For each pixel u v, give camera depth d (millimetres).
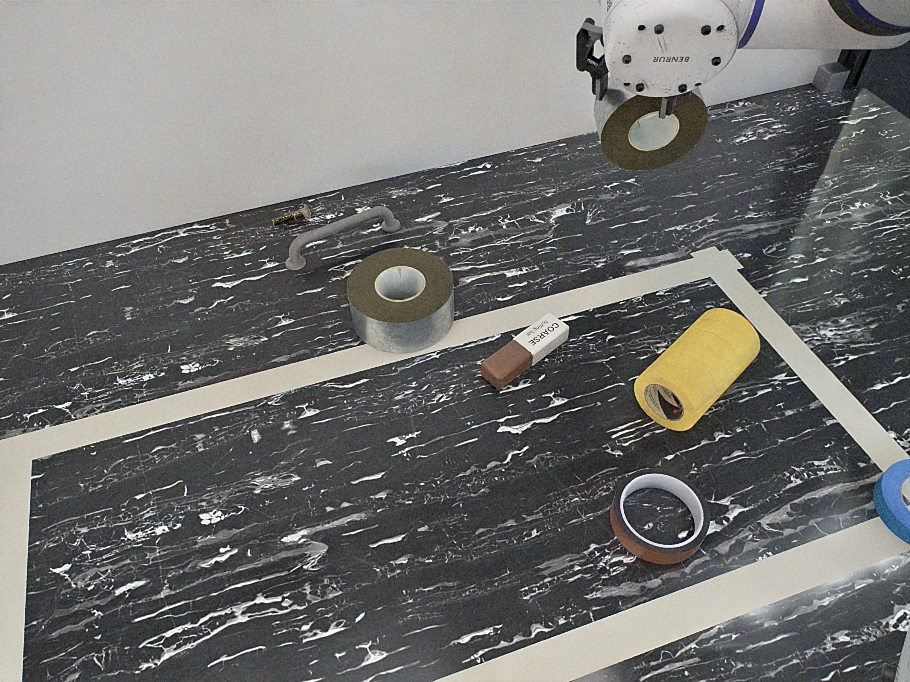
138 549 725
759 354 875
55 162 929
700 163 1132
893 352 872
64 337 916
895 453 779
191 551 722
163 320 932
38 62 837
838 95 1253
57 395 855
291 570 707
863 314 914
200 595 692
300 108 989
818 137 1172
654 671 639
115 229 1027
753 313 919
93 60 856
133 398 850
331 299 951
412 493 760
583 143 1174
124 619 679
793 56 1221
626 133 900
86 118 902
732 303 932
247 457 793
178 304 951
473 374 863
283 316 933
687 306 930
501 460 784
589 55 850
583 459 783
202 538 731
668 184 1098
